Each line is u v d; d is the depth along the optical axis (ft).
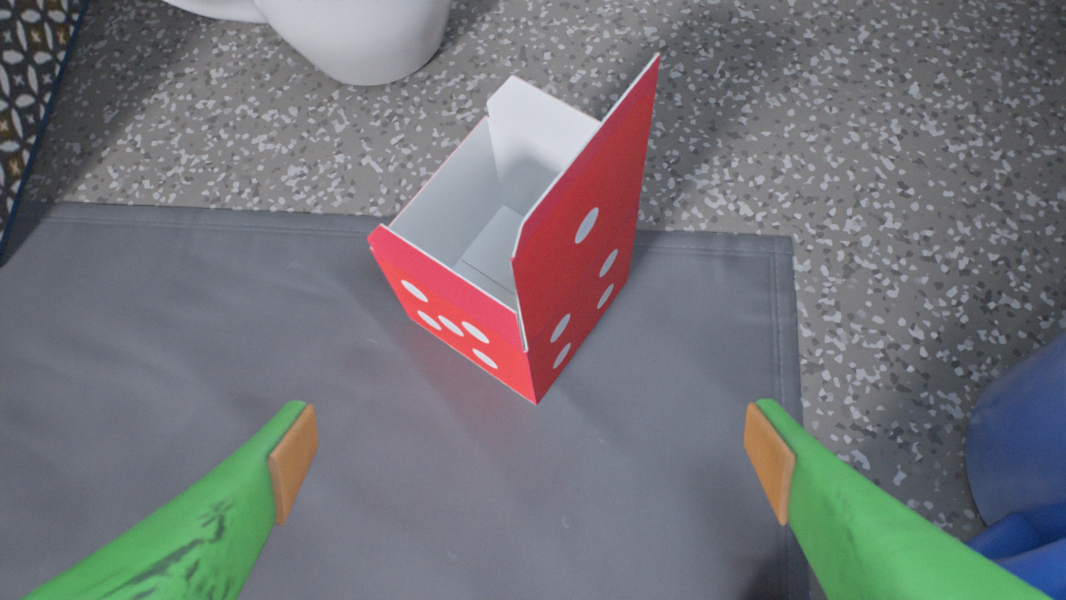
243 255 0.825
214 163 0.881
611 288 0.729
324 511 0.706
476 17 0.945
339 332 0.780
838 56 0.884
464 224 0.764
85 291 0.820
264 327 0.788
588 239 0.553
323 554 0.691
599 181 0.495
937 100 0.850
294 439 0.340
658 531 0.679
